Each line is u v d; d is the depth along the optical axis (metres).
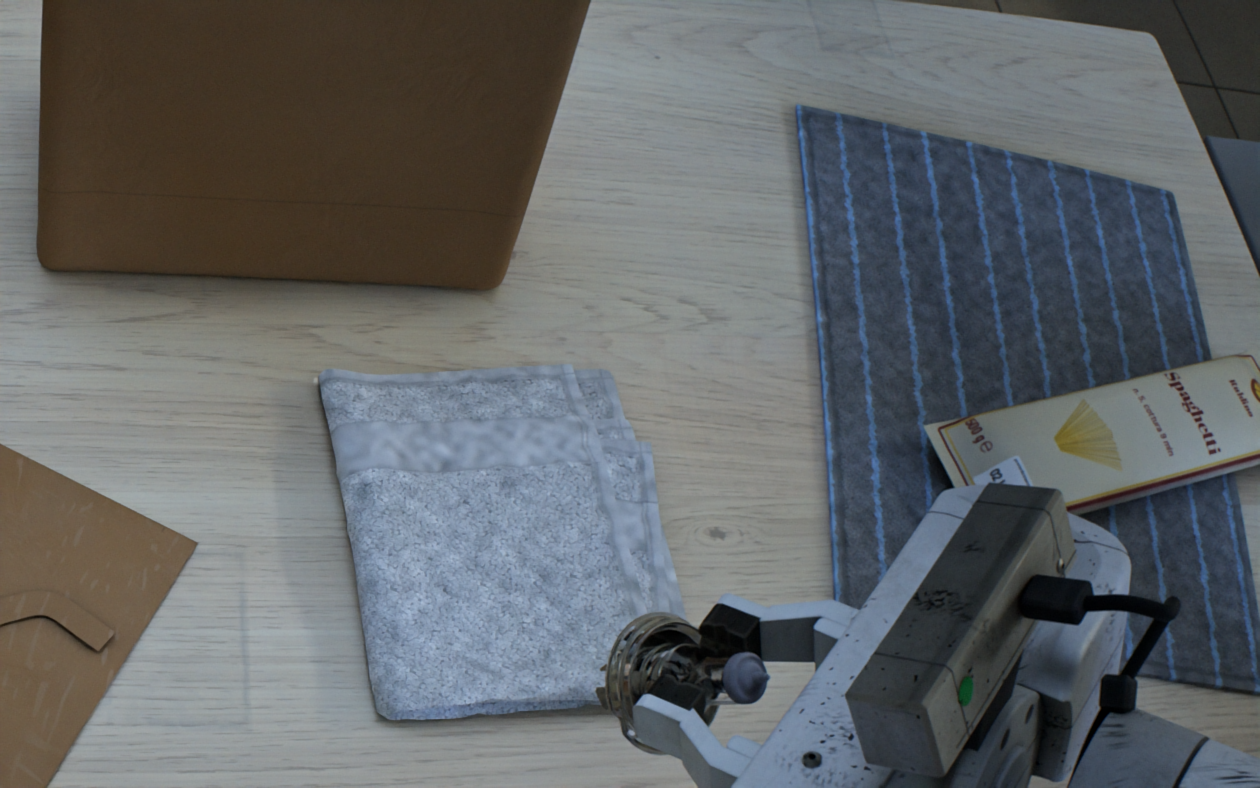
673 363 1.069
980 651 0.458
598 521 0.994
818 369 1.071
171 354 1.058
